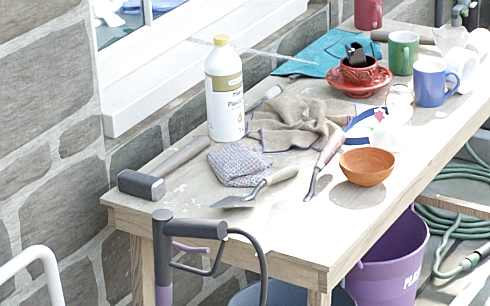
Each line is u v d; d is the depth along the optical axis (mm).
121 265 2558
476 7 4023
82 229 2392
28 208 2224
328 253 2105
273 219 2221
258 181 2336
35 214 2245
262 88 2781
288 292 2885
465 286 3185
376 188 2313
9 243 2200
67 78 2239
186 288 2838
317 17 3128
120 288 2574
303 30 3072
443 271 3316
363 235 2174
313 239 2151
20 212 2207
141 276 2418
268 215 2239
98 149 2388
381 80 2709
